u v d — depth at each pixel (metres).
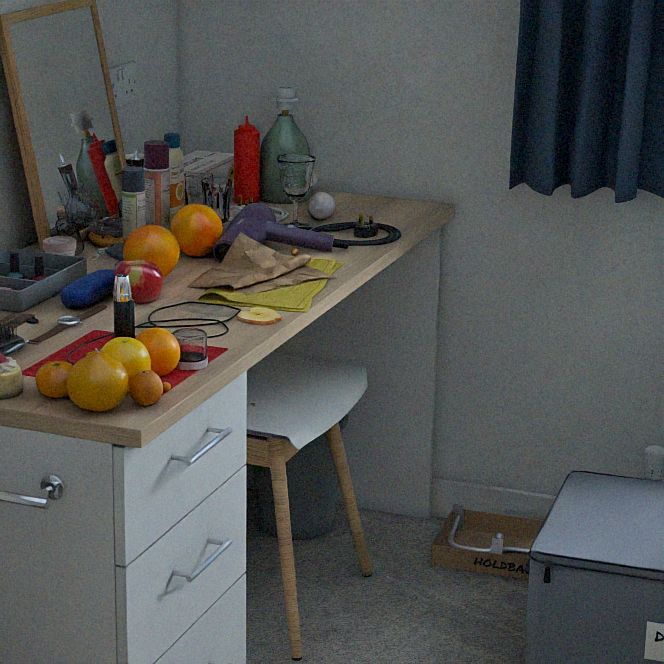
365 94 3.798
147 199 3.383
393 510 4.026
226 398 2.791
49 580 2.576
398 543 3.871
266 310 2.978
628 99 3.424
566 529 3.264
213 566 2.830
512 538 3.900
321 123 3.855
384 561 3.781
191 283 3.134
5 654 2.646
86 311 2.976
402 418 3.950
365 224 3.495
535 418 3.868
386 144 3.813
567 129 3.603
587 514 3.326
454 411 3.936
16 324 2.889
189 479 2.694
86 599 2.561
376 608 3.567
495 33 3.653
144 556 2.576
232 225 3.312
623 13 3.509
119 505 2.494
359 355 3.945
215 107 3.939
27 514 2.556
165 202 3.386
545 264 3.757
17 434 2.522
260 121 3.908
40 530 2.556
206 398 2.641
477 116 3.719
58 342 2.812
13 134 3.310
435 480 3.986
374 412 3.972
